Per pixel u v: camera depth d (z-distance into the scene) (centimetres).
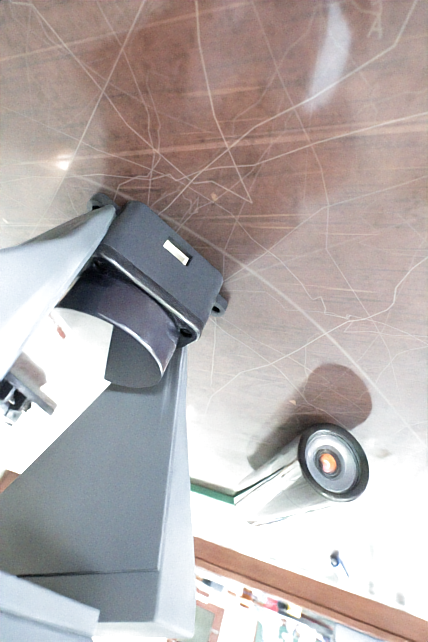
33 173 10.0
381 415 13.8
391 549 28.3
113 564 7.8
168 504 8.4
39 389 25.8
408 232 7.8
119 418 10.6
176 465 9.2
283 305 10.8
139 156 8.5
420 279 8.6
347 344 11.2
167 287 9.1
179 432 9.9
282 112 6.8
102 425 10.7
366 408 13.7
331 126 6.7
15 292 5.4
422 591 37.0
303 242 8.8
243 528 39.2
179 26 6.2
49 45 7.2
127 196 9.5
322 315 10.6
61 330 9.1
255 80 6.5
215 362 14.7
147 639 792.1
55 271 6.4
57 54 7.3
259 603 322.6
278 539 40.8
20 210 11.4
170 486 8.7
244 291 10.9
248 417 17.9
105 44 6.8
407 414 13.1
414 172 6.8
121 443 10.0
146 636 8.1
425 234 7.7
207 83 6.8
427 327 9.7
